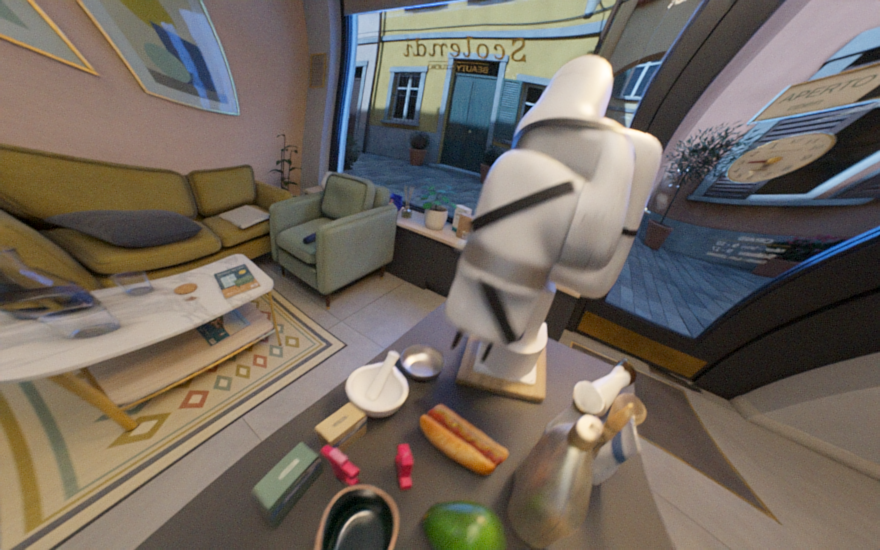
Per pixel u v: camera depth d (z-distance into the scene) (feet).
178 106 5.912
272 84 7.225
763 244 4.412
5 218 4.086
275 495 0.893
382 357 1.943
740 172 4.218
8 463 3.238
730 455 4.329
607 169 0.669
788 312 4.558
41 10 4.999
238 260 4.901
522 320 0.814
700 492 3.740
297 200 6.603
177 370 3.564
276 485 0.917
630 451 1.046
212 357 3.872
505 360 1.778
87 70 5.213
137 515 2.810
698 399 5.202
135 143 5.670
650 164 1.040
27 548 2.780
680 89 4.205
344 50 7.394
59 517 2.876
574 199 0.647
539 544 0.957
